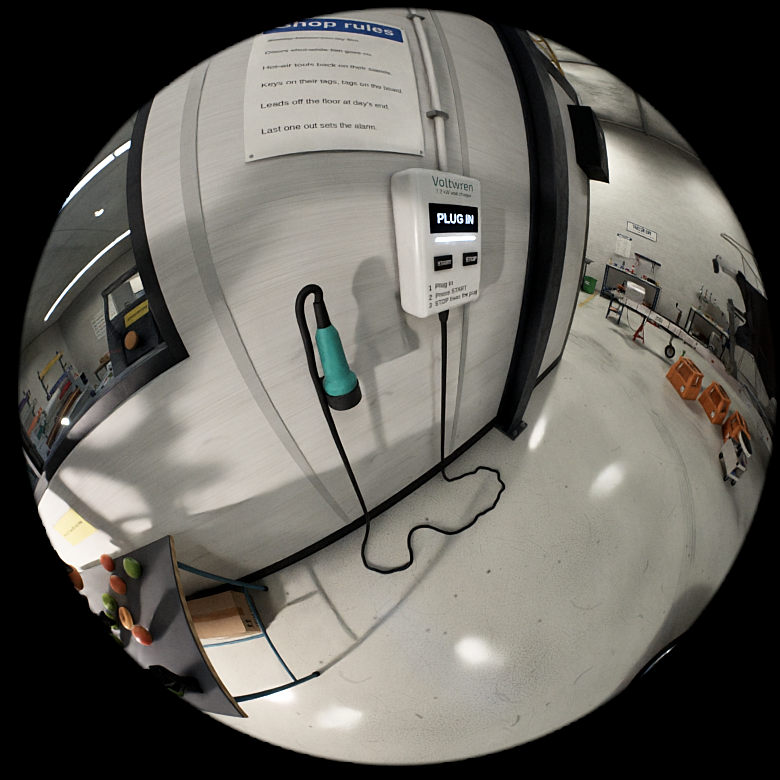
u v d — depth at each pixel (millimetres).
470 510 1147
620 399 1591
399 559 974
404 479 1144
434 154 400
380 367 676
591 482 1101
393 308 599
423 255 447
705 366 1698
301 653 527
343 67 130
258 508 638
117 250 1375
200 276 289
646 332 2667
